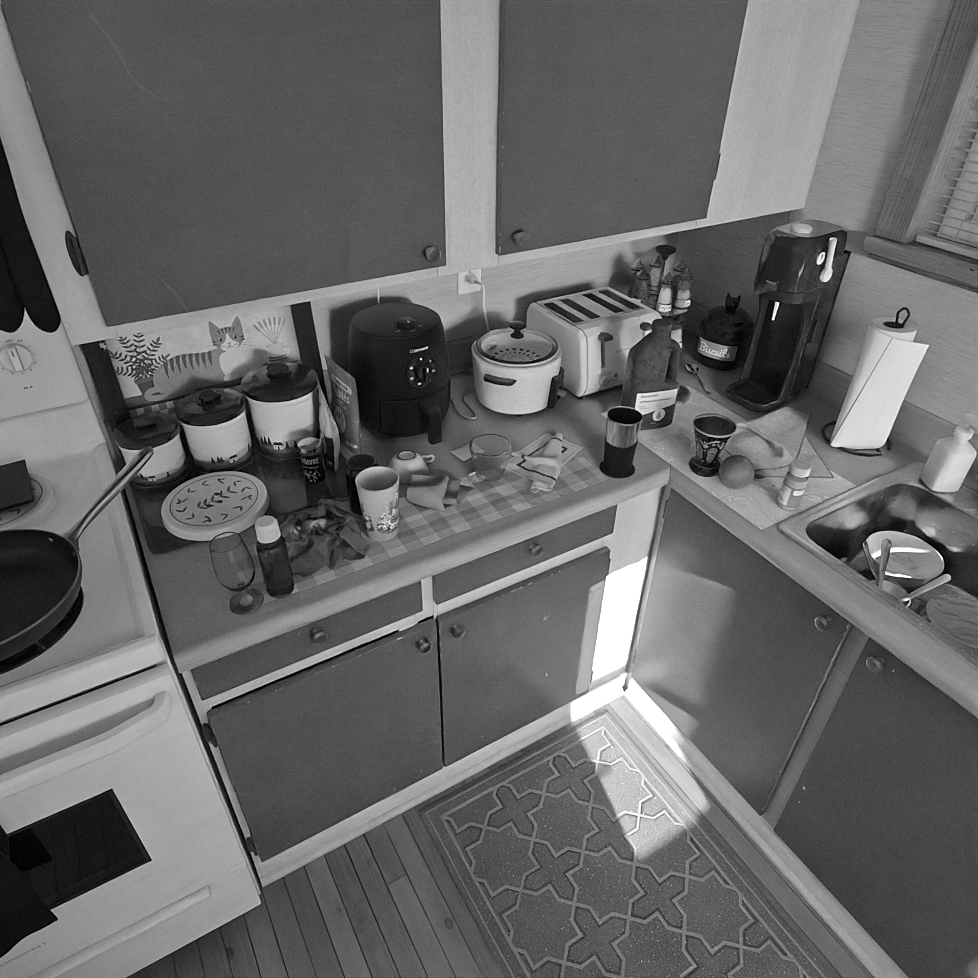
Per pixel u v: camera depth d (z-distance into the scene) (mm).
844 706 1353
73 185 928
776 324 1738
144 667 1048
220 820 1299
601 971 1493
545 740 1946
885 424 1578
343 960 1508
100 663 1010
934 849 1268
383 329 1510
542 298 1967
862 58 1507
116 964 1370
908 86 1445
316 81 1012
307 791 1529
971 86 1372
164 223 1006
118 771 1107
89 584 1148
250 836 1540
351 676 1405
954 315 1498
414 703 1564
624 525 1659
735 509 1437
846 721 1360
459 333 1884
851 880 1477
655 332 1556
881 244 1553
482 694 1688
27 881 1055
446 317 1836
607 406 1774
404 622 1432
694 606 1667
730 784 1780
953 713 1154
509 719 1817
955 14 1322
